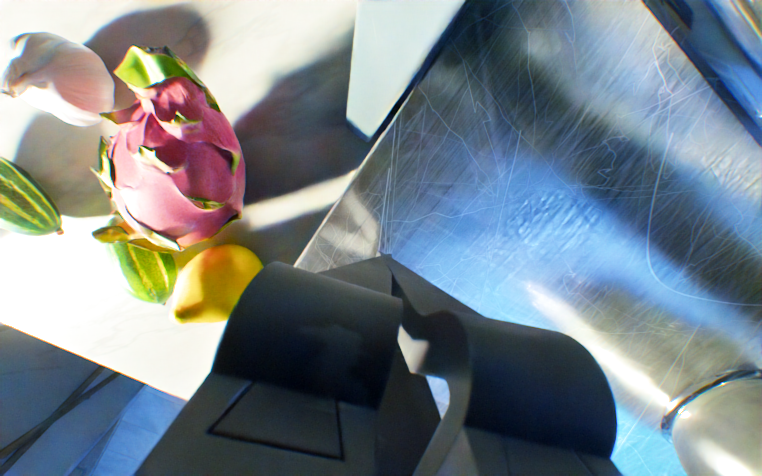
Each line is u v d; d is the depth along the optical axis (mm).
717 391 137
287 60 188
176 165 142
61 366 1190
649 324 130
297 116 201
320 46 185
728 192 107
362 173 102
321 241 112
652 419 154
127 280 203
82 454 1031
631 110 96
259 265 216
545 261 117
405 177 103
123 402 1219
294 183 218
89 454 1221
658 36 88
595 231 112
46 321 262
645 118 97
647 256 117
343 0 176
